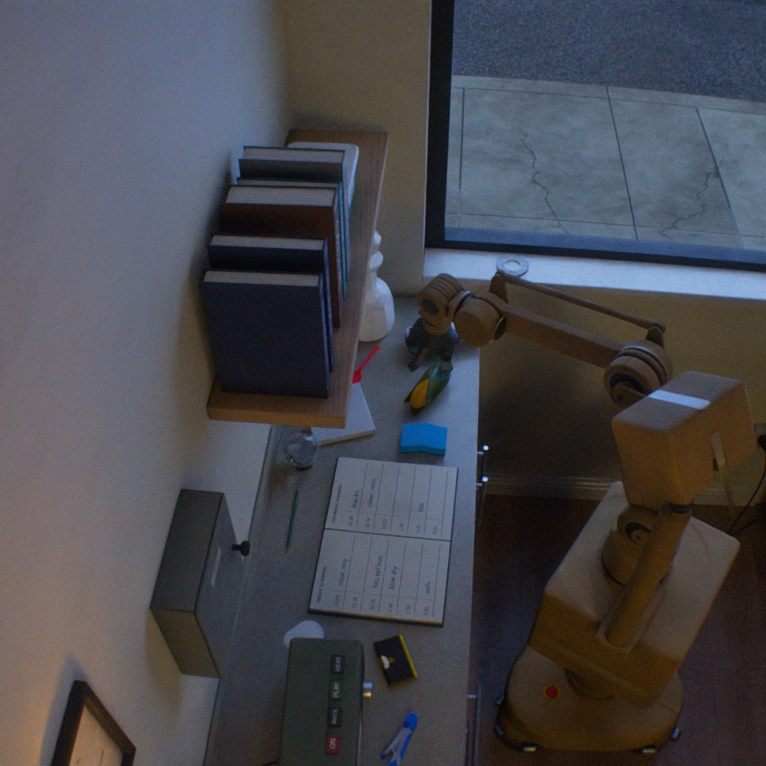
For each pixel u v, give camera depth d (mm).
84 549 925
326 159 1428
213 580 1239
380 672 1654
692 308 2324
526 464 2893
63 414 857
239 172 1529
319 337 1321
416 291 2372
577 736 2174
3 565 733
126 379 1038
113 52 903
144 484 1124
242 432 1697
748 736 2390
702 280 2293
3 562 733
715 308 2316
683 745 2386
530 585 2769
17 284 739
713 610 2686
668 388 1334
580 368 2536
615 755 2377
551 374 2565
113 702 1018
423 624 1720
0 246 702
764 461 2786
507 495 3005
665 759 2360
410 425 2030
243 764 1525
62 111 795
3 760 720
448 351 1874
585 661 1921
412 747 1550
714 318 2343
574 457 2845
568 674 2268
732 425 1266
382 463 1976
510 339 2474
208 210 1349
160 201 1116
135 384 1071
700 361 2470
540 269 2318
